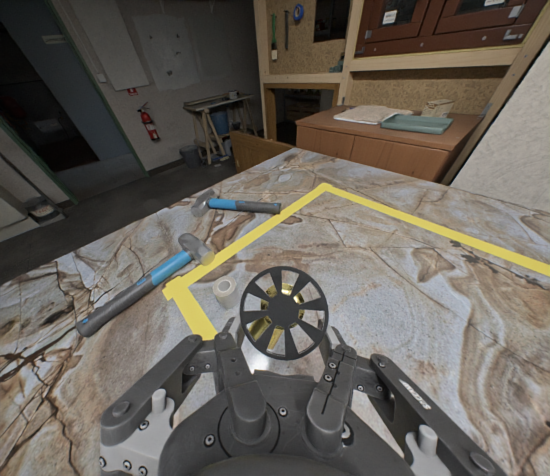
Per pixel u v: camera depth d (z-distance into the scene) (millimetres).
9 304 409
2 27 3857
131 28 1983
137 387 80
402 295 339
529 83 473
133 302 373
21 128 4344
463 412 229
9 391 291
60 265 480
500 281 340
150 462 63
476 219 454
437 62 807
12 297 422
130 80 2133
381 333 299
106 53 1927
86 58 1886
